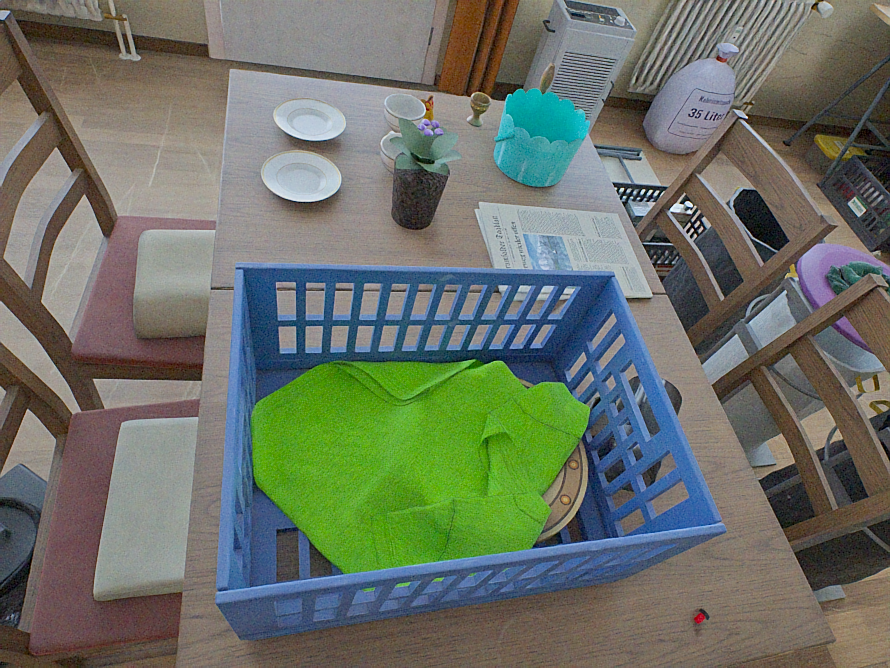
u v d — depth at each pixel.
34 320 0.945
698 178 1.403
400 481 0.689
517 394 0.790
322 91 1.219
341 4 2.342
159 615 0.833
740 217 1.873
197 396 1.530
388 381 0.788
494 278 0.693
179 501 0.912
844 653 1.535
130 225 1.239
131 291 1.142
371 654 0.622
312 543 0.659
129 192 1.894
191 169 2.024
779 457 1.883
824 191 3.008
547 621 0.686
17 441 1.358
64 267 1.667
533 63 2.554
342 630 0.629
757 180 1.277
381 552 0.663
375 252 0.977
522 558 0.487
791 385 1.440
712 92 2.606
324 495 0.691
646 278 1.107
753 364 1.246
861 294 1.042
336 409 0.763
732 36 2.641
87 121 2.042
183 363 1.084
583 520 0.758
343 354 0.778
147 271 1.114
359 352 0.781
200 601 0.613
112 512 0.872
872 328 1.035
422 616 0.656
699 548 0.791
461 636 0.654
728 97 2.646
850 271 1.333
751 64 2.908
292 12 2.334
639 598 0.729
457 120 1.275
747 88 2.940
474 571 0.488
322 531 0.666
